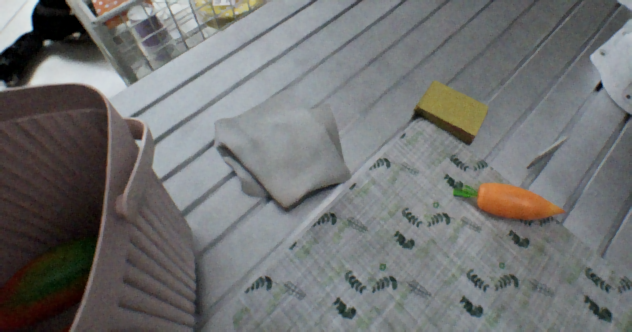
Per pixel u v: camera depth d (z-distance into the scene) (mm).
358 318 485
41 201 427
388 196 575
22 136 354
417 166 603
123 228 282
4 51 1543
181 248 435
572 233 553
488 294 506
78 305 485
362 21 775
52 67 1596
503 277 518
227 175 587
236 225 557
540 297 506
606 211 575
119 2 1077
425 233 547
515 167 610
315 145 592
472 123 622
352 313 488
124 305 285
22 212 431
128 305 290
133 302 295
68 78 1568
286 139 599
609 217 570
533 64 728
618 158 624
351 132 634
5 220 429
